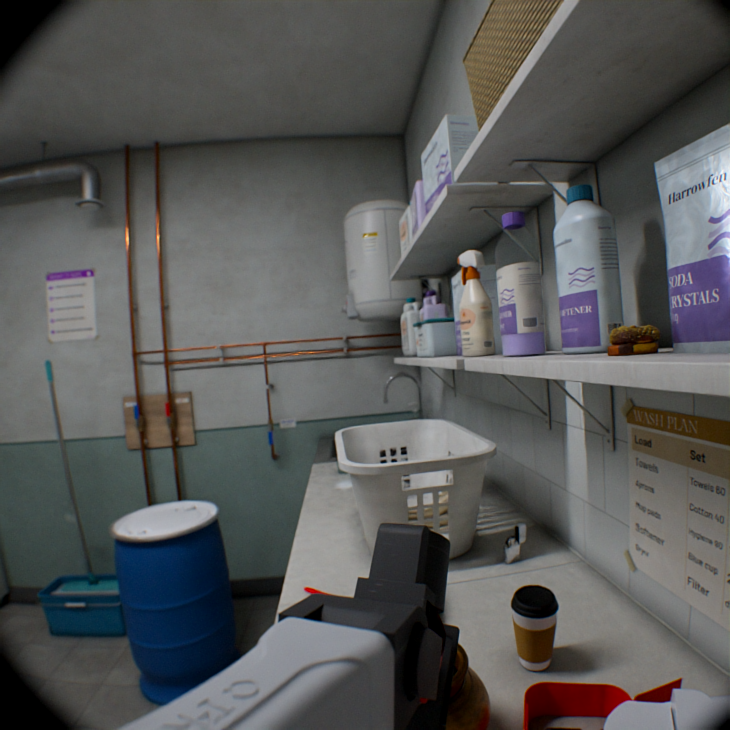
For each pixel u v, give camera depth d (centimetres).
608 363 37.2
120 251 234.0
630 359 37.0
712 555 52.1
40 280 228.1
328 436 249.7
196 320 239.9
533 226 99.5
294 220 246.2
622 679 51.6
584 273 58.3
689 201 39.2
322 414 249.2
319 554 99.5
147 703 155.7
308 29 158.2
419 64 186.8
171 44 155.3
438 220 103.9
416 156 222.8
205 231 240.0
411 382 255.5
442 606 30.1
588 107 55.0
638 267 65.7
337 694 15.5
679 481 58.5
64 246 229.7
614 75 47.4
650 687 49.0
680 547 58.2
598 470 80.0
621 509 73.2
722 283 34.6
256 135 238.5
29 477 227.9
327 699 14.9
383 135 252.0
